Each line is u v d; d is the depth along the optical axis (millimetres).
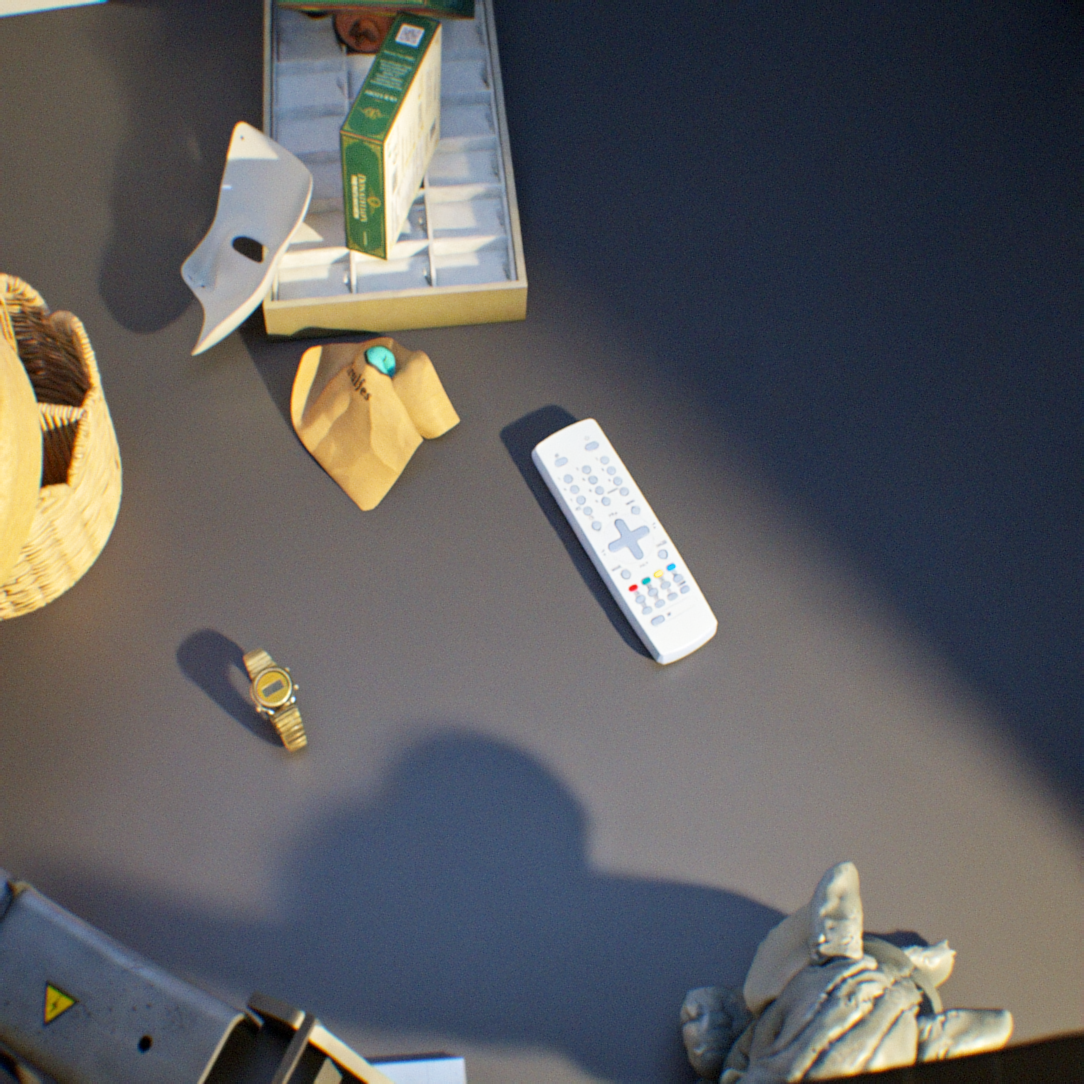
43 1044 573
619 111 1369
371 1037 996
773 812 1079
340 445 1180
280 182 1236
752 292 1282
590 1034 1003
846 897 864
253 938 1022
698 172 1340
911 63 1419
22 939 599
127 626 1122
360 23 1310
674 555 1142
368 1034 997
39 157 1324
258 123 1347
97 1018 574
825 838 1072
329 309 1214
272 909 1032
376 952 1023
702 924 1041
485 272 1257
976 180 1355
